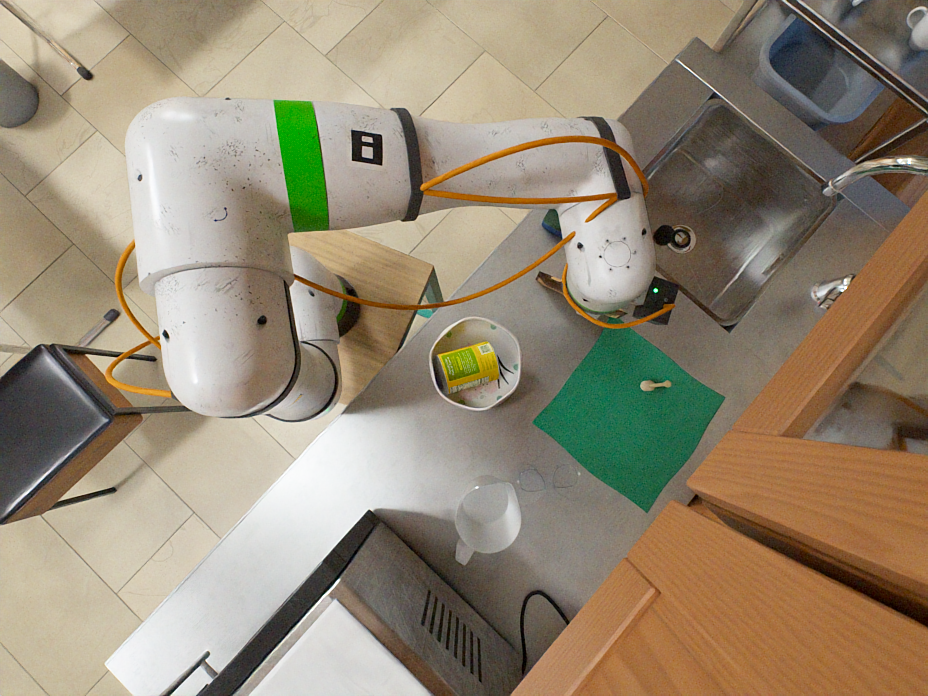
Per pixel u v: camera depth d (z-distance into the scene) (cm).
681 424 89.8
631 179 52.2
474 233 187.4
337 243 102.8
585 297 56.6
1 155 189.0
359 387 98.9
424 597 72.3
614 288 51.3
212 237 36.3
